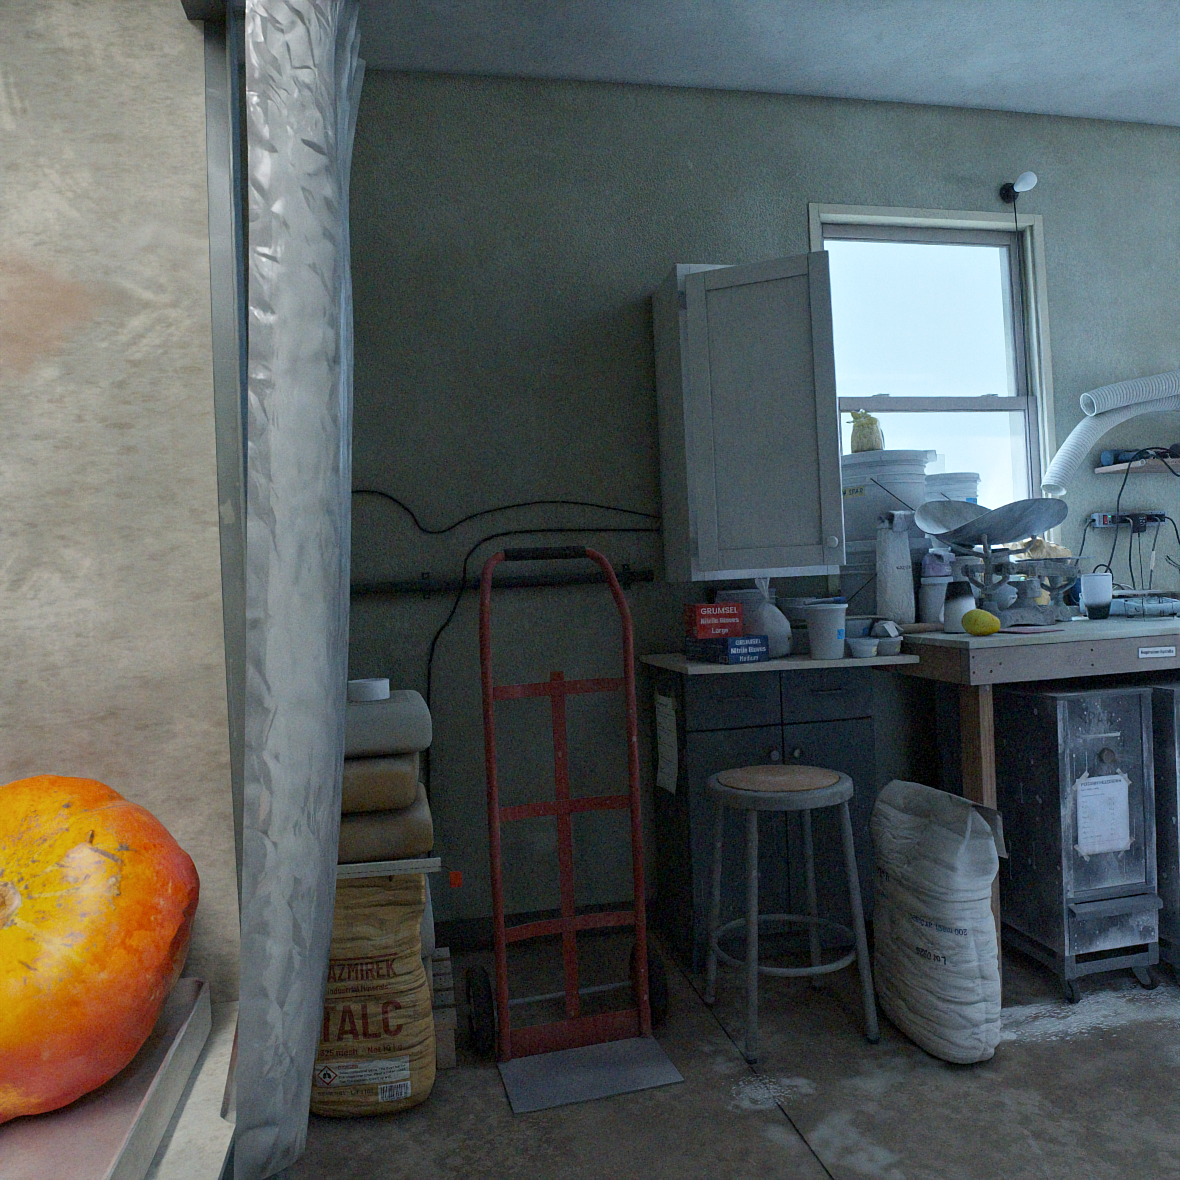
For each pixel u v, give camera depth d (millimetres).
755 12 2570
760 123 3007
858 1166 1669
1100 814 2263
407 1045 1908
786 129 3025
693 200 2960
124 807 496
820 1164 1688
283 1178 552
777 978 2498
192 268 569
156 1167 398
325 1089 1884
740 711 2567
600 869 2876
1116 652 2303
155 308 565
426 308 2794
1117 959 2266
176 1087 442
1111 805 2269
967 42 2751
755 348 2557
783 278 2523
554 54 2741
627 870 2893
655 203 2935
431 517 2790
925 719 3094
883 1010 2228
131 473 561
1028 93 3067
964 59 2846
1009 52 2811
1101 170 3256
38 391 551
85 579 555
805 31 2672
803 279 2502
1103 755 2249
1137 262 3280
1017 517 2486
